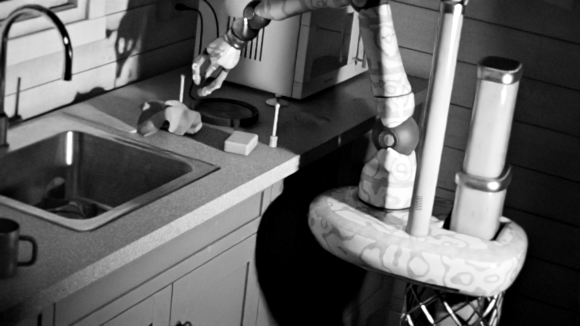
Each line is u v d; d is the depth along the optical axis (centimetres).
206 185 277.7
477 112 279.4
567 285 382.7
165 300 270.3
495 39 373.4
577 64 363.3
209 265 285.2
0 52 276.7
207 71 319.4
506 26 371.4
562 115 369.6
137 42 345.1
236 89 350.8
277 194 308.4
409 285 293.0
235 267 297.8
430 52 384.5
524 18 367.4
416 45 386.1
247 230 298.4
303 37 338.1
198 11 347.3
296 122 328.6
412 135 290.6
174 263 271.4
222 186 278.3
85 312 243.3
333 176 340.1
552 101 369.9
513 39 370.7
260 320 319.3
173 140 303.7
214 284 291.8
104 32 325.6
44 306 220.9
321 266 349.5
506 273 278.7
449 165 391.4
